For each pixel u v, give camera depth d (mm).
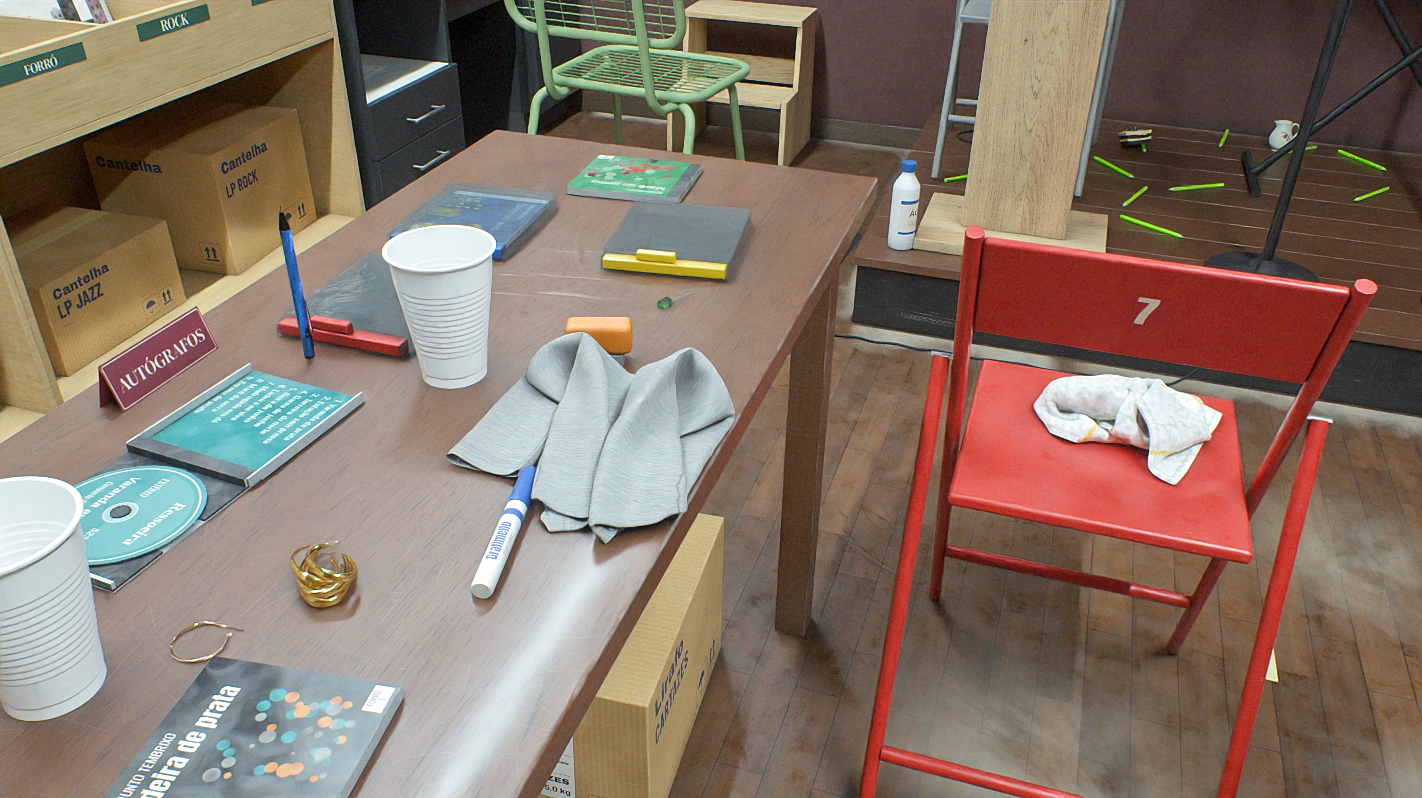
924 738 1609
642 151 1526
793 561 1714
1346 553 1983
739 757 1575
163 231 2418
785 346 1082
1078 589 1891
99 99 2080
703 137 3892
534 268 1199
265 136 2670
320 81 2780
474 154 1506
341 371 1006
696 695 1612
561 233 1281
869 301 2674
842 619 1820
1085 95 2462
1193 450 1438
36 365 2052
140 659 697
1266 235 2765
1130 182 3069
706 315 1111
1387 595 1888
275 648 708
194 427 919
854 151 3791
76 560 626
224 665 680
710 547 1567
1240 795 1530
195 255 2638
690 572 1521
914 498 1384
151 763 616
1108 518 1319
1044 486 1372
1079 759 1580
